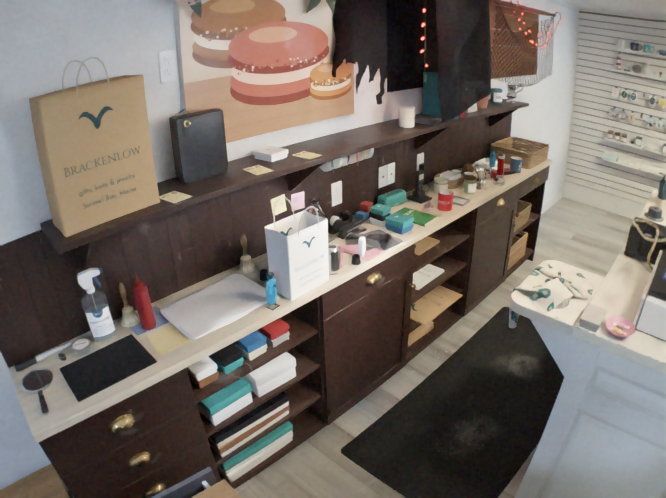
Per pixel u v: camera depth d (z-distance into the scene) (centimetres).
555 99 414.6
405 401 241.4
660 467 114.2
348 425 227.9
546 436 145.6
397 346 241.8
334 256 182.3
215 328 154.1
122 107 120.0
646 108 400.5
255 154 177.1
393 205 246.7
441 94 207.1
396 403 240.8
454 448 209.4
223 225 184.1
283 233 174.8
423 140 255.8
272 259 170.5
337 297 190.0
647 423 114.6
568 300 128.9
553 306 127.5
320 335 192.8
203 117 149.5
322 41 186.8
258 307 167.2
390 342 235.0
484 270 297.1
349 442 217.4
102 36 125.0
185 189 149.1
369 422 229.3
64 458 116.3
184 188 150.1
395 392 248.5
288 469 202.5
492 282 314.9
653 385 110.8
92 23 120.8
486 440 212.0
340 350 204.8
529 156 305.1
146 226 159.0
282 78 178.8
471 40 211.9
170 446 147.5
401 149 253.5
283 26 170.3
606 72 419.3
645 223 153.1
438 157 283.5
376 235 210.2
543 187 346.6
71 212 117.6
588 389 128.7
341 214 228.6
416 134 215.4
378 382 238.0
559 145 457.2
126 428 128.6
